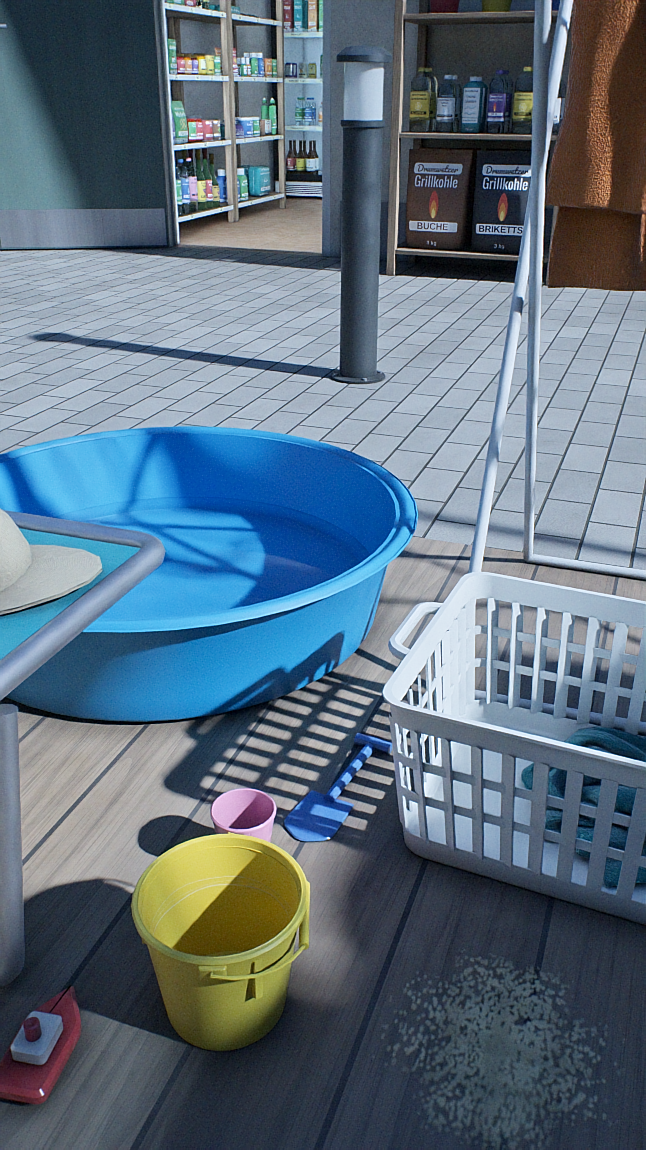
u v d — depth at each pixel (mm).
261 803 1122
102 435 1903
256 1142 830
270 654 1352
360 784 1255
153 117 5168
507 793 1028
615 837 1116
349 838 1165
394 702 1031
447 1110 857
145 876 913
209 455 1940
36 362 3177
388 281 4567
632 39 1091
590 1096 870
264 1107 858
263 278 4620
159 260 5079
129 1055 904
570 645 1291
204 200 6192
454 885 1097
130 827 1180
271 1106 859
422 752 1187
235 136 6371
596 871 1032
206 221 6580
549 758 984
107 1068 892
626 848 999
